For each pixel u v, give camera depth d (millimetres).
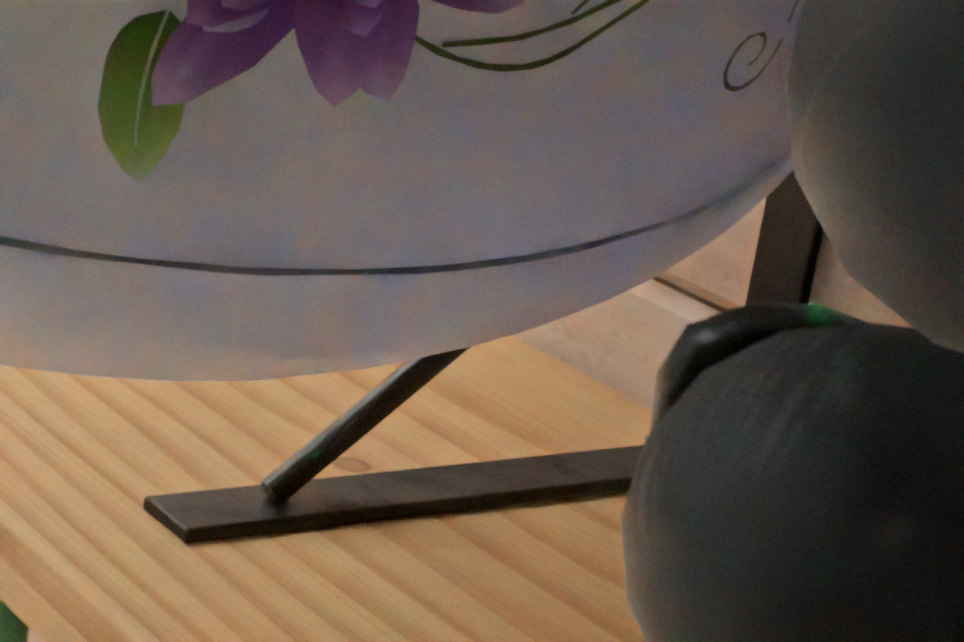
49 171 196
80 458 586
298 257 207
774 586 87
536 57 202
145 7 187
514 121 206
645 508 93
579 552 579
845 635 87
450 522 585
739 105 227
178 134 195
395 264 212
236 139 197
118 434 608
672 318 699
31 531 537
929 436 88
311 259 208
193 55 190
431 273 214
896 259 73
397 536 570
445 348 233
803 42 75
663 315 702
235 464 600
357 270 211
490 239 216
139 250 202
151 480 580
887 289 75
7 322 210
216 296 208
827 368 91
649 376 709
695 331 100
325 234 206
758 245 657
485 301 223
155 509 554
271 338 216
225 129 196
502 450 644
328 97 196
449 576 551
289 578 534
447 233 212
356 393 672
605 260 228
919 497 87
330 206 204
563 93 207
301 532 562
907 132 70
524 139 209
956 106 69
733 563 88
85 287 205
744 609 88
